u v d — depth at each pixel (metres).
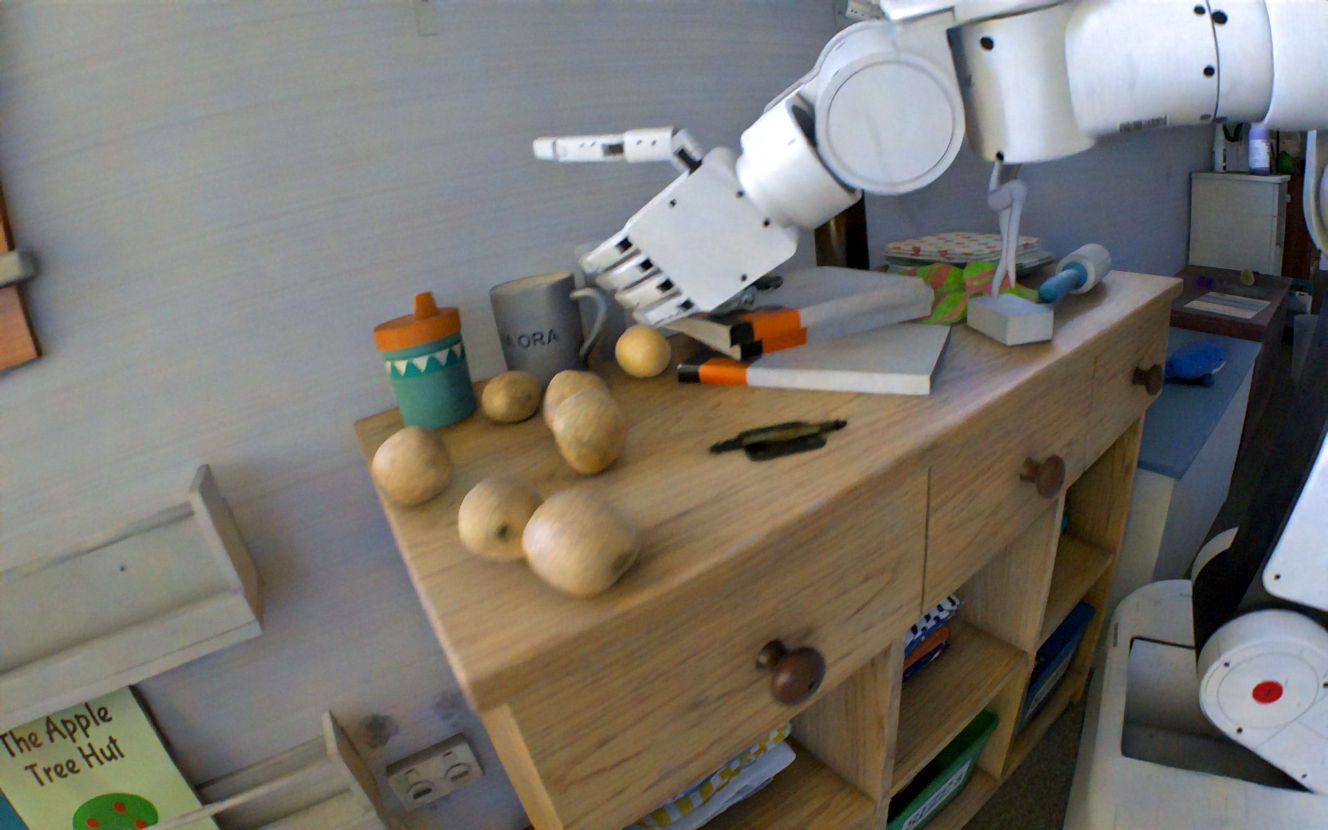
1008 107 0.268
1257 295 1.576
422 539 0.335
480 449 0.452
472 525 0.280
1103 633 0.992
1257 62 0.191
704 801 0.536
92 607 0.448
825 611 0.366
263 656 0.570
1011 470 0.474
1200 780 0.443
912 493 0.391
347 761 0.573
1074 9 0.230
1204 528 1.204
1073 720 0.931
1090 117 0.256
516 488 0.296
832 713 0.571
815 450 0.376
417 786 0.679
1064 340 0.503
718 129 0.747
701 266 0.391
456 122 0.573
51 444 0.415
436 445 0.367
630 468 0.389
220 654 0.542
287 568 0.572
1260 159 1.746
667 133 0.346
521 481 0.309
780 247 0.371
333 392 0.567
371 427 0.540
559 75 0.619
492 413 0.483
